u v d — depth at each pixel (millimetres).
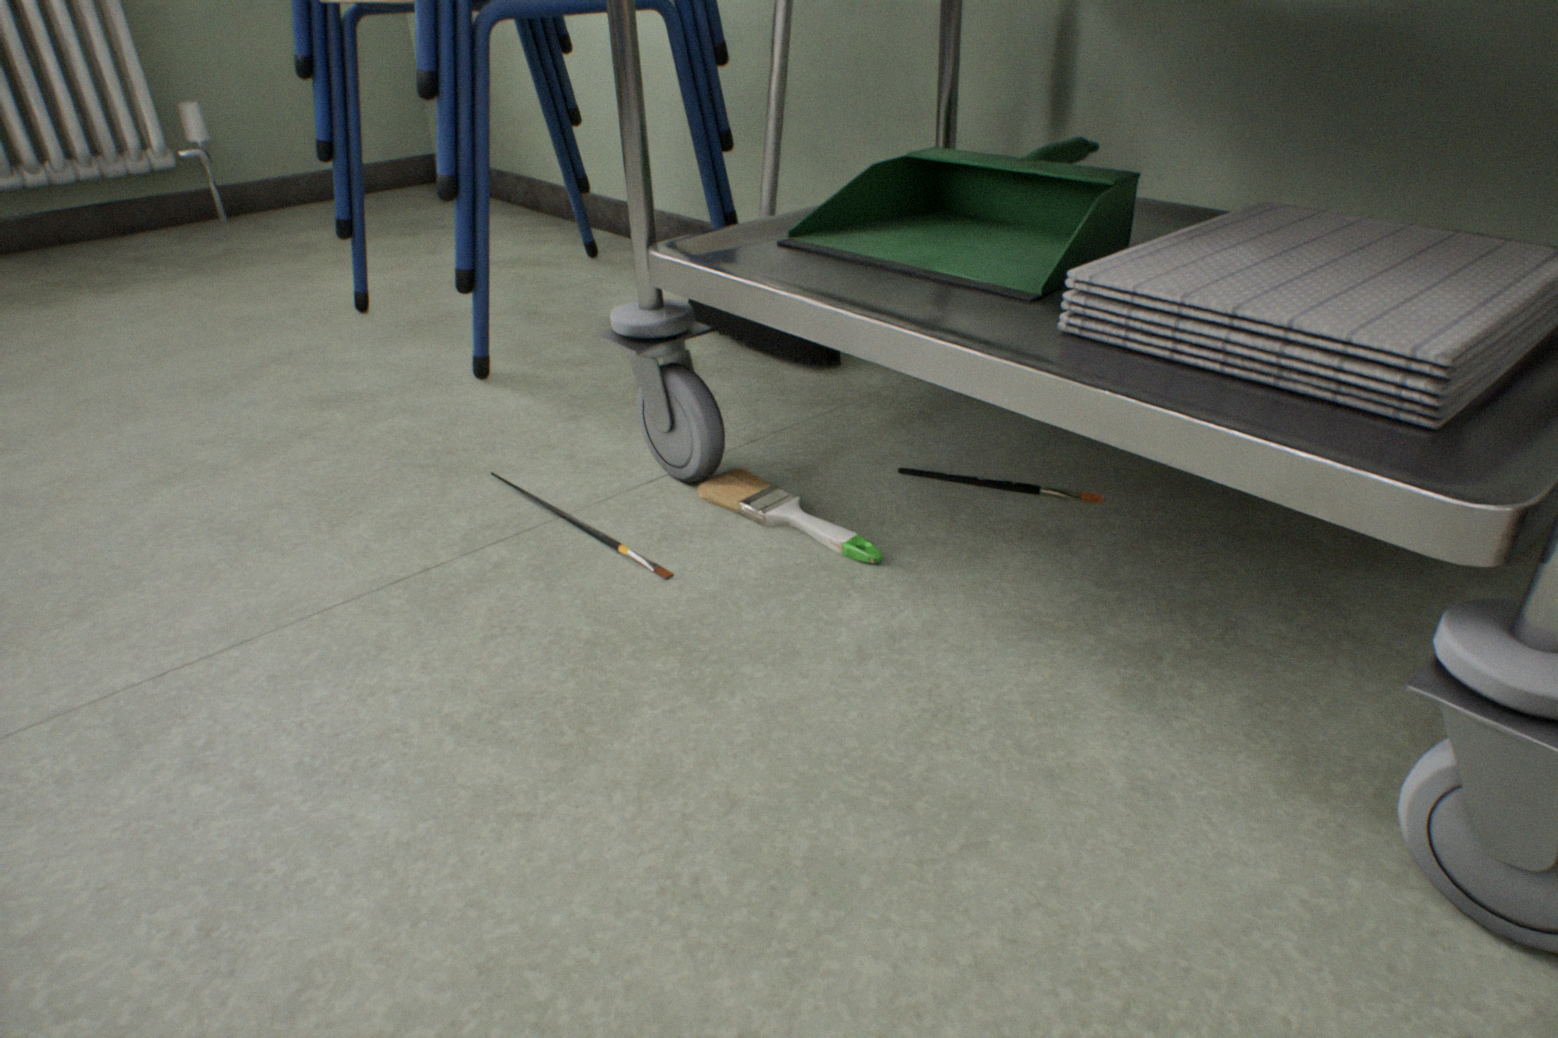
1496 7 845
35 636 845
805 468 1076
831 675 767
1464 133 894
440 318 1576
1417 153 927
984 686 750
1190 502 986
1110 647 786
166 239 2122
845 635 811
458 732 723
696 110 1397
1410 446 543
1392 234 763
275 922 582
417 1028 521
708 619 837
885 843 621
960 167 1019
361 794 671
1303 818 627
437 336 1499
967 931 563
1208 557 897
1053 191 954
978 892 586
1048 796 651
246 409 1272
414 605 868
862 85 1406
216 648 821
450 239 2034
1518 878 523
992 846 616
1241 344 622
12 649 829
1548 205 867
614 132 1911
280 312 1633
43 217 2071
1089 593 853
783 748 698
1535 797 497
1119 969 539
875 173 999
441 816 651
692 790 665
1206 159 1078
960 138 1312
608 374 1338
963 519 970
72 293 1777
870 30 1360
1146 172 1135
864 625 822
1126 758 679
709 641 810
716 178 1469
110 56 1956
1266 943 550
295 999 538
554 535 967
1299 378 604
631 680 769
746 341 1382
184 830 647
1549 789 491
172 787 682
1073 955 547
